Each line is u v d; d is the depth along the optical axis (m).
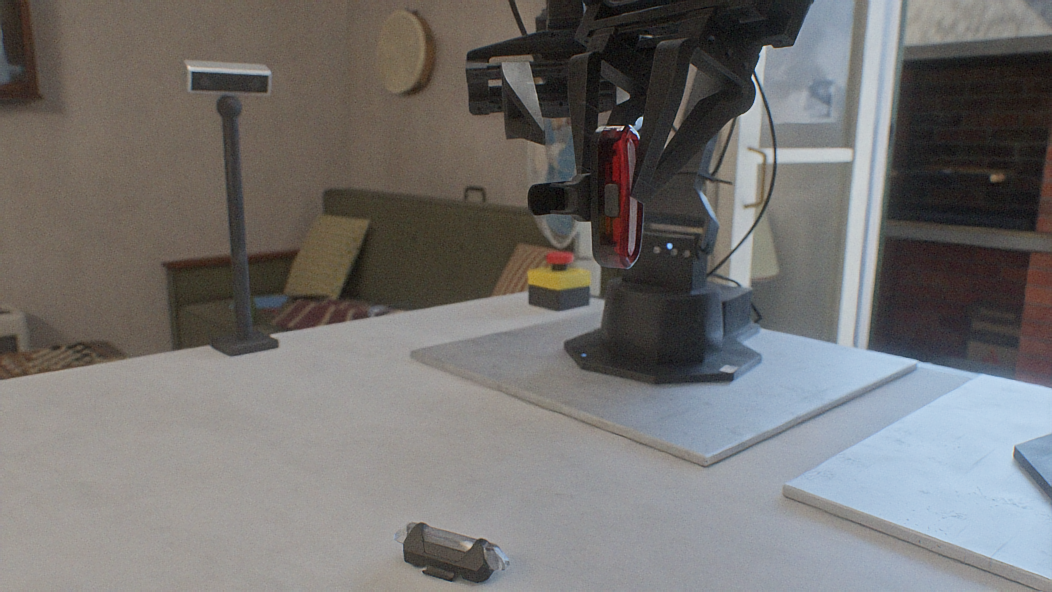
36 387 0.783
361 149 3.671
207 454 0.623
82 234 3.014
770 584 0.449
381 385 0.799
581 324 1.026
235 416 0.708
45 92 2.860
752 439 0.648
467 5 2.983
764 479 0.587
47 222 2.928
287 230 3.583
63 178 2.941
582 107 0.436
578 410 0.704
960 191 3.522
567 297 1.149
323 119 3.619
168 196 3.207
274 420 0.699
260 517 0.522
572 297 1.156
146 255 3.184
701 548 0.487
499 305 1.183
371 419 0.703
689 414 0.695
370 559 0.471
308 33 3.506
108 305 3.116
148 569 0.458
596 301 1.218
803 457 0.628
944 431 0.660
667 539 0.498
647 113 0.384
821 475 0.572
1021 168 3.335
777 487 0.574
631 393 0.751
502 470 0.598
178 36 3.139
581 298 1.170
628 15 0.430
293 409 0.727
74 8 2.881
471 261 2.797
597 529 0.510
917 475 0.573
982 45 2.963
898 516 0.510
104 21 2.953
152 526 0.508
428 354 0.879
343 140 3.705
